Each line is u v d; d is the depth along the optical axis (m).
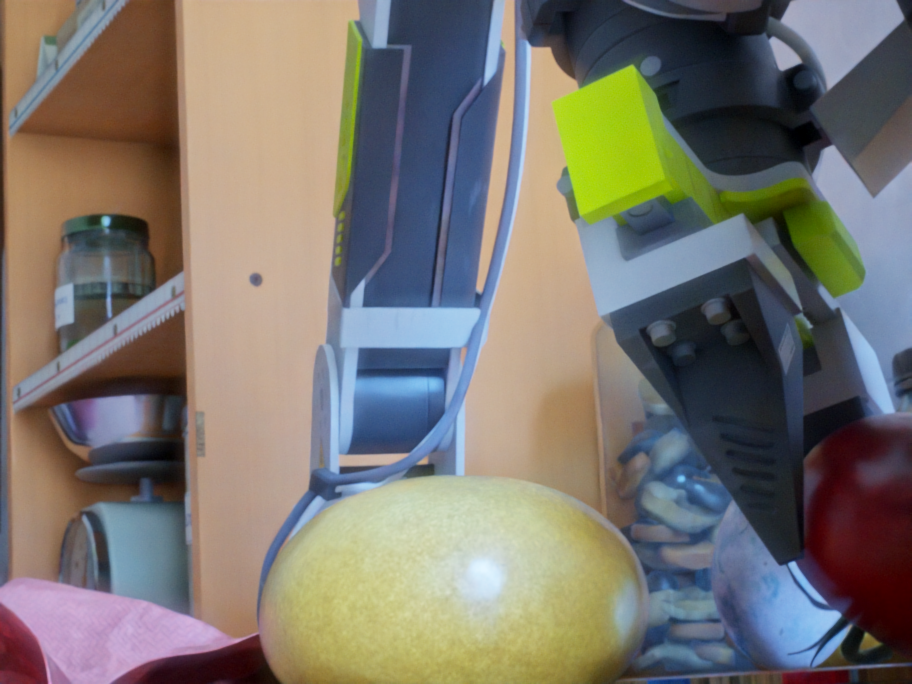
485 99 0.835
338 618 0.400
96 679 0.725
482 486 0.417
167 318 1.240
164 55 1.486
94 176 1.690
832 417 0.502
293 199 1.239
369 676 0.399
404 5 0.809
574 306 1.327
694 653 1.094
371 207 0.850
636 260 0.435
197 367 1.185
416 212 0.862
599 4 0.518
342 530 0.411
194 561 1.172
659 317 0.427
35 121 1.634
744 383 0.436
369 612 0.396
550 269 1.323
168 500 1.666
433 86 0.831
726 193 0.469
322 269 1.239
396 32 0.815
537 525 0.405
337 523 0.415
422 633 0.392
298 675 0.413
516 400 1.290
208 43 1.231
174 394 1.604
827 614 0.565
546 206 1.331
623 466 1.130
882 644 0.474
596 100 0.424
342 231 0.872
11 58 1.674
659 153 0.413
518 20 0.812
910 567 0.417
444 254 0.872
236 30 1.242
